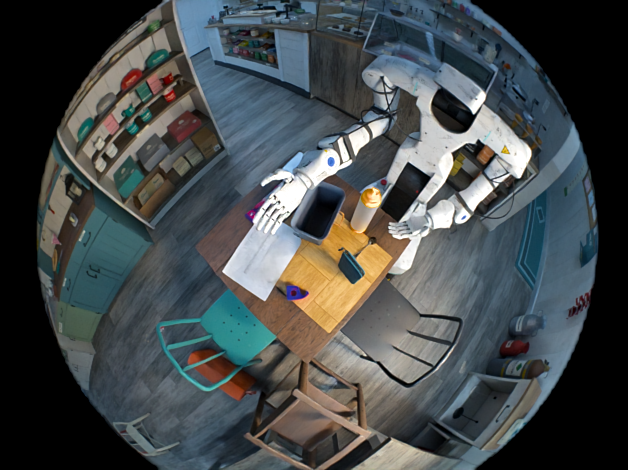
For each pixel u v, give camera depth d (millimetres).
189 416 1171
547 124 789
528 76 1107
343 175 1876
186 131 1404
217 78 2528
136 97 982
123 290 1518
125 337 1364
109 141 941
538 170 891
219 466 916
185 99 1406
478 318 1454
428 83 420
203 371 1080
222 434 1138
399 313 1076
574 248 915
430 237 1693
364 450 1108
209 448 1052
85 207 856
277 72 2157
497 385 964
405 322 1059
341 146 635
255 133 2057
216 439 1108
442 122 498
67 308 794
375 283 839
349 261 676
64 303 746
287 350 1424
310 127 2073
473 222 1741
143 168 1360
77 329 960
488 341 1375
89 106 578
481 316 1458
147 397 1172
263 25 1516
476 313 1470
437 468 461
